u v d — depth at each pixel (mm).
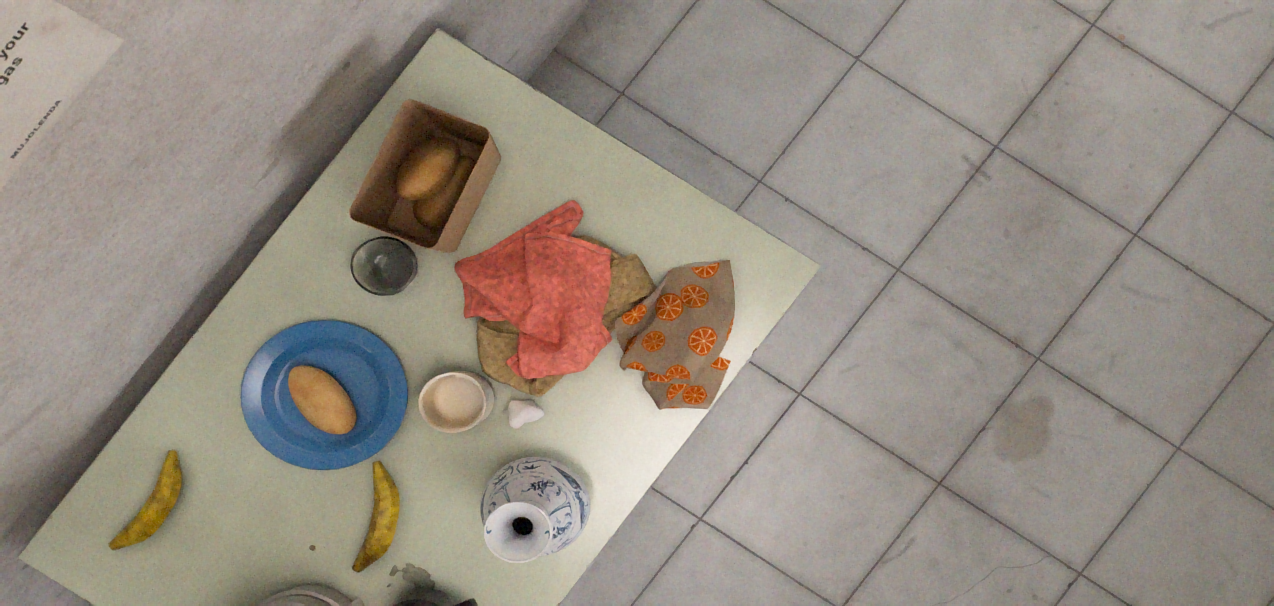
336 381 1553
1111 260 2339
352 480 1576
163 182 1268
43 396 1384
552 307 1536
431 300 1585
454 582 1570
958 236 2340
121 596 1570
